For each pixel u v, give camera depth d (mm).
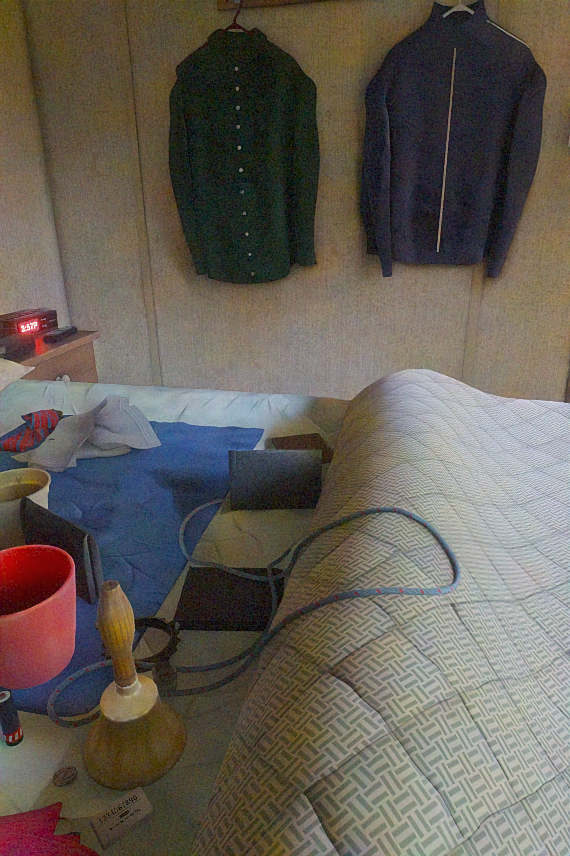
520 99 1666
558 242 1814
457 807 285
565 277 1847
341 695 345
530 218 1807
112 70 1928
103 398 1236
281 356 2169
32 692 506
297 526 766
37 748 455
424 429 745
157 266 2150
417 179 1807
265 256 1981
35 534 651
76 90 1979
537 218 1803
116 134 2004
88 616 600
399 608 410
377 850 257
